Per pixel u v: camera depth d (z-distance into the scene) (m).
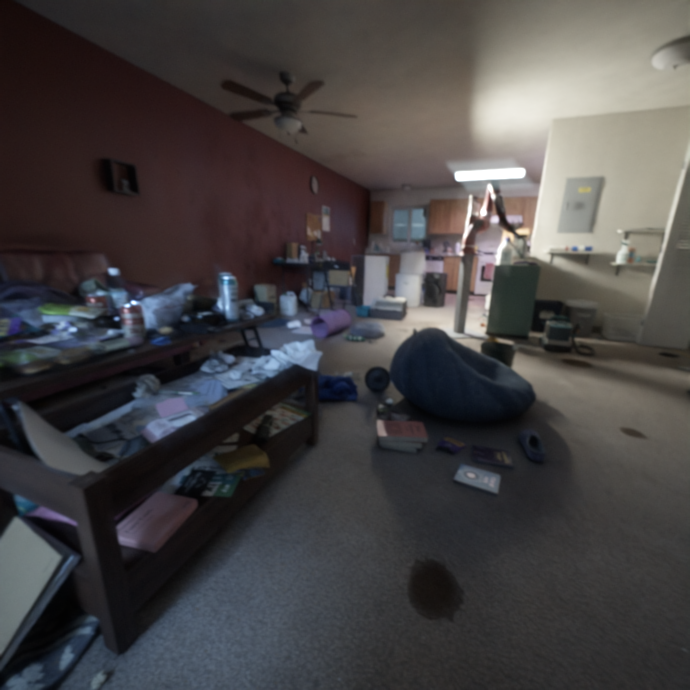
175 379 1.369
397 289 6.083
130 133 3.037
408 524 1.208
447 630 0.872
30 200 2.447
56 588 0.778
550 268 4.344
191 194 3.716
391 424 1.740
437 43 2.592
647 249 3.943
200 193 3.826
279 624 0.877
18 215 2.396
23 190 2.405
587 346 3.573
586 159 3.949
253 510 1.256
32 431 0.753
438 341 1.977
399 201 8.609
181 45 2.696
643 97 3.390
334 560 1.061
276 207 5.170
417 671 0.785
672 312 3.563
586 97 3.415
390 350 3.348
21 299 1.992
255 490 1.259
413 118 4.044
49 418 0.977
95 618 0.851
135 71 3.012
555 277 4.347
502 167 6.210
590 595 0.971
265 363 1.425
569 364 3.039
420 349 1.979
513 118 3.977
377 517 1.237
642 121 3.697
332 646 0.831
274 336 3.784
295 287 5.968
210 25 2.446
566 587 0.993
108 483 0.731
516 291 3.789
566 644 0.847
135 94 3.036
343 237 7.609
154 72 3.123
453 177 7.111
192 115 3.605
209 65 2.980
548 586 0.994
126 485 0.771
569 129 3.940
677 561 1.087
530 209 7.338
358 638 0.849
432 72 3.008
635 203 3.883
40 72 2.413
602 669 0.798
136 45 2.712
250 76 3.152
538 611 0.924
